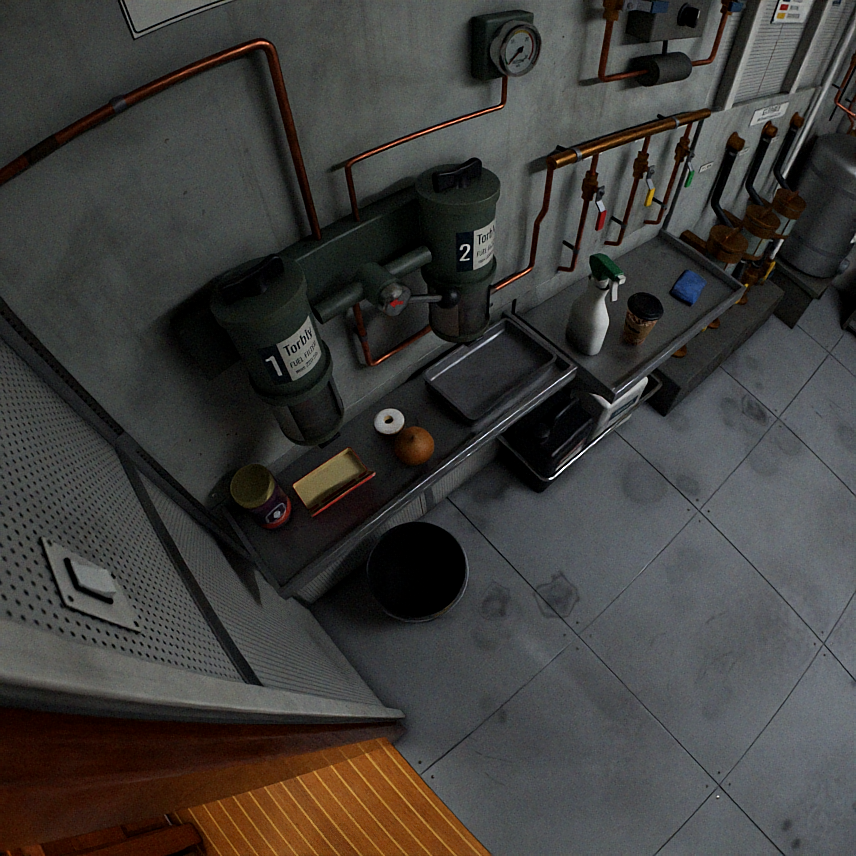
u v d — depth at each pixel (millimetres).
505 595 1629
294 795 1382
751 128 1121
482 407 999
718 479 1784
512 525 1722
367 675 1533
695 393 1939
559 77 620
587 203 880
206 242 502
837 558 1651
